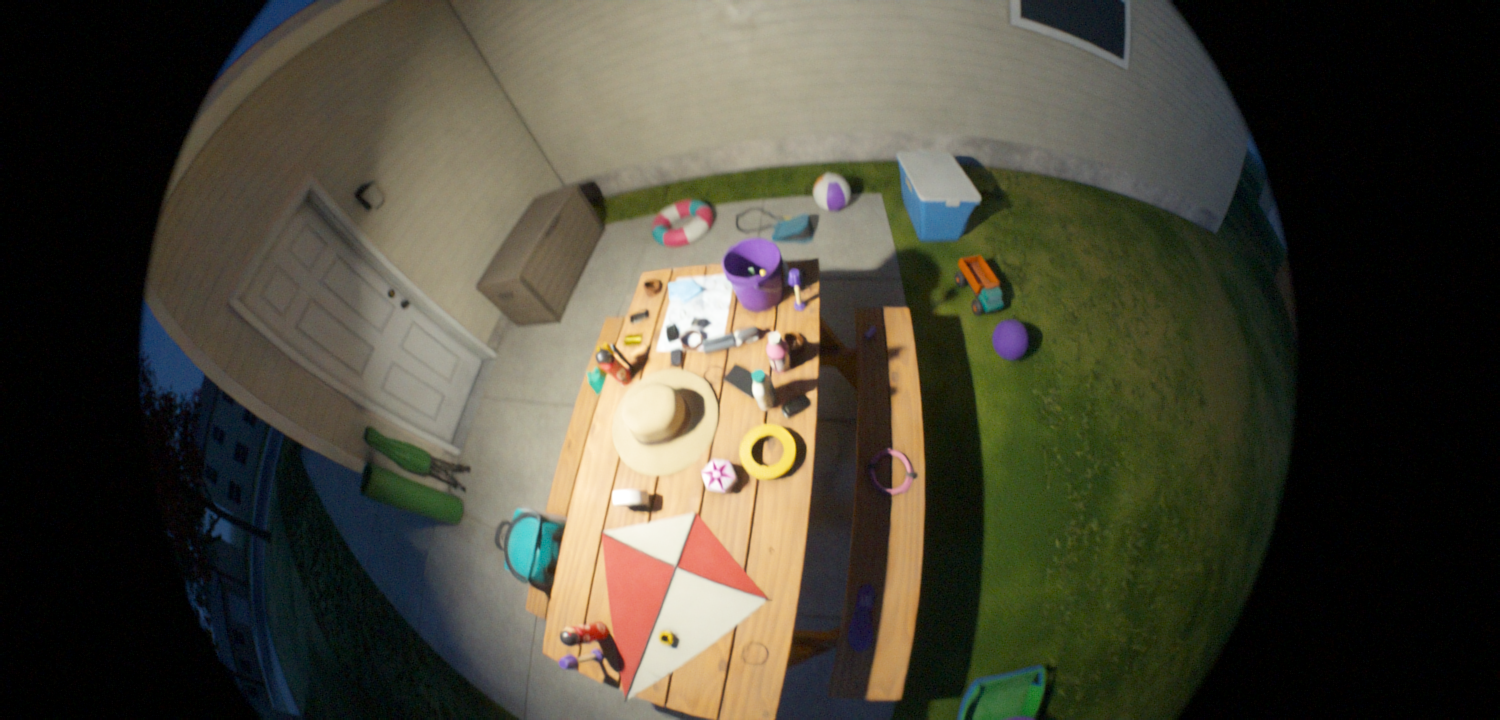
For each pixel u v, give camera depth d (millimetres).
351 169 1213
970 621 1022
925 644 1043
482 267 2516
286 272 963
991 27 1216
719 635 738
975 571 1132
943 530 1279
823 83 2134
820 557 1393
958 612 1066
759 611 751
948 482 1375
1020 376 1474
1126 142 1255
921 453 1098
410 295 1932
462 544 1881
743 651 685
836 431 1663
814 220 2431
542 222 2474
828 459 1607
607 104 2517
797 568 784
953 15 1281
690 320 1270
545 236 2400
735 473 953
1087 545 922
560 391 2281
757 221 2583
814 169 2781
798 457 929
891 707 925
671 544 895
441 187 1989
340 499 2621
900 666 759
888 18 1506
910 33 1555
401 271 1793
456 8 1385
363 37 774
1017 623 918
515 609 1574
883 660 790
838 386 1773
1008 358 1467
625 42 1984
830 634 950
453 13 1404
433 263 2052
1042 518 1113
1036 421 1338
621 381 1181
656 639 764
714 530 890
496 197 2546
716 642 732
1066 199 1903
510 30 1752
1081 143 1606
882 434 1175
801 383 1034
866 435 1191
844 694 761
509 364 2593
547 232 2394
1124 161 1424
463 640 1501
